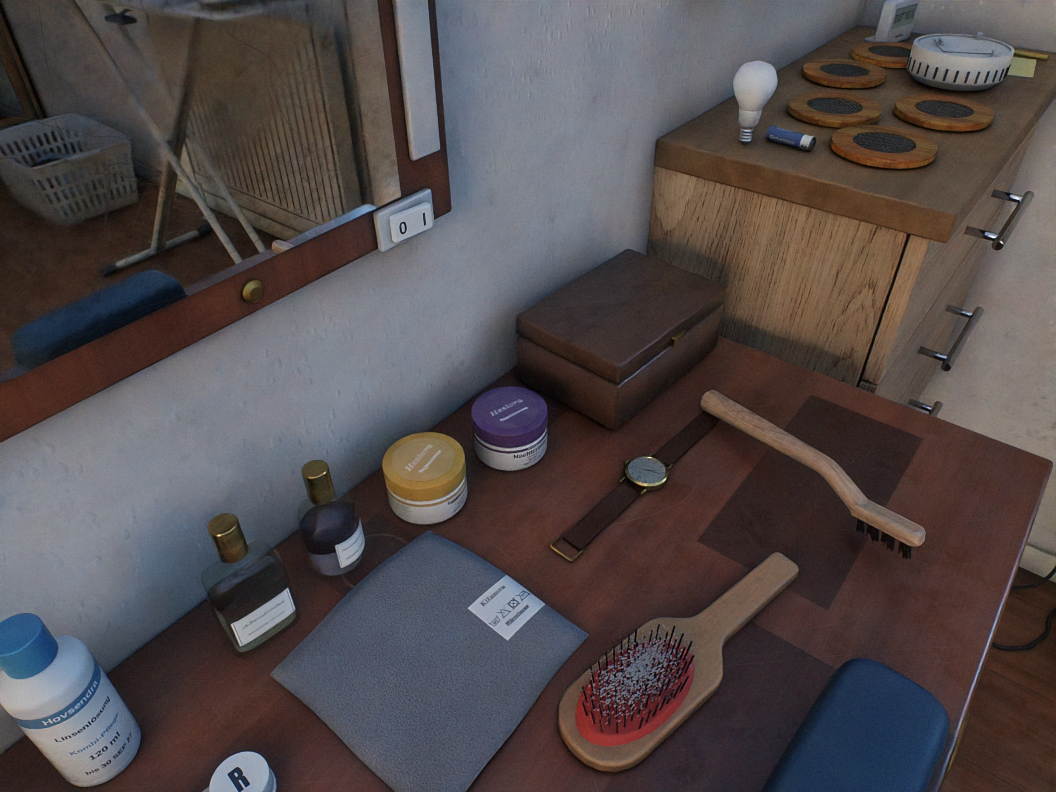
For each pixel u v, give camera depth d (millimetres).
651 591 528
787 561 533
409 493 553
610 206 772
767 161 742
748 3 842
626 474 608
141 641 500
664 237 854
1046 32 1040
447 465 567
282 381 510
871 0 1149
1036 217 1159
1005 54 869
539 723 454
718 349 753
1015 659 1313
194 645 498
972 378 1347
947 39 923
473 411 616
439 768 429
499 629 501
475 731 445
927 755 392
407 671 478
